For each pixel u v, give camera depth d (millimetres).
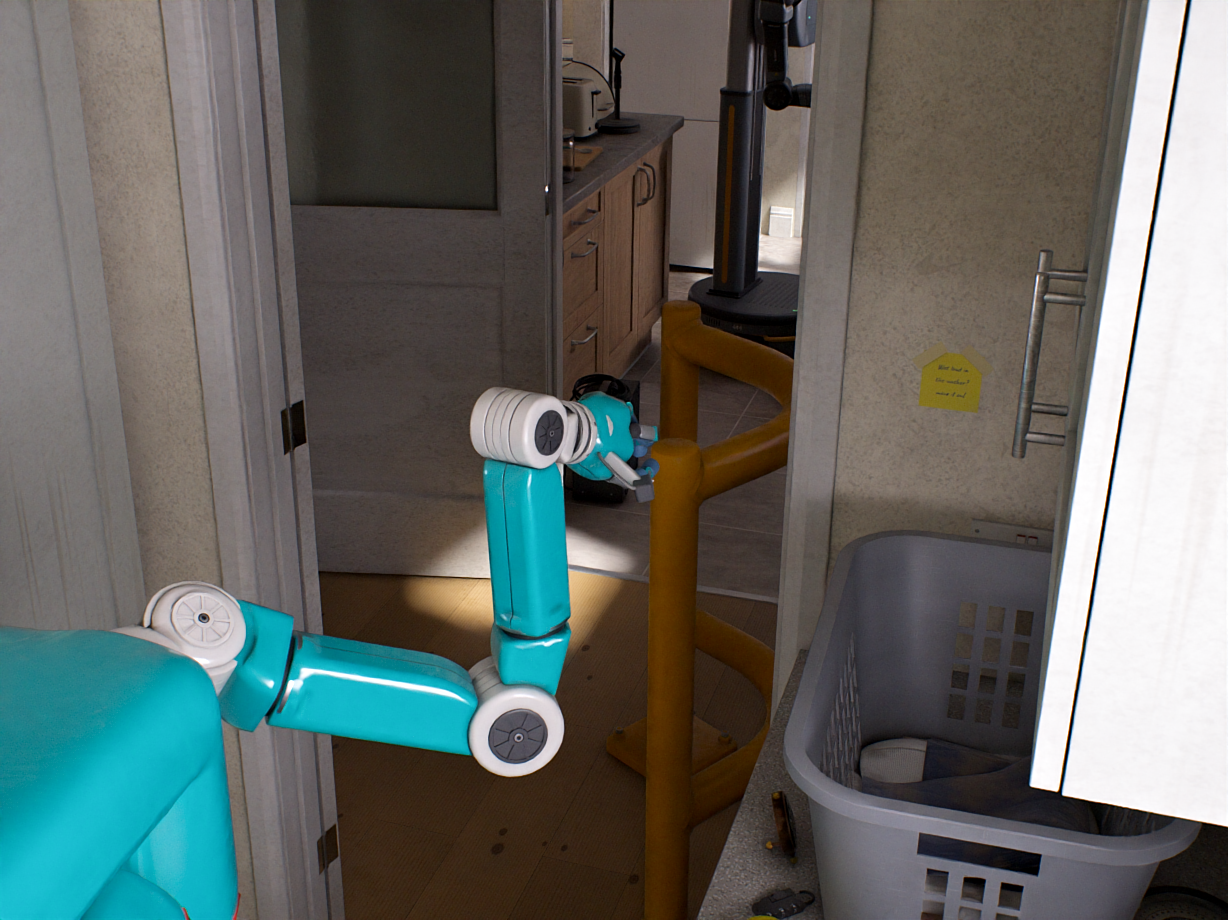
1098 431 827
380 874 3042
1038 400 1886
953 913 1409
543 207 3740
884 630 1862
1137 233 781
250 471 2312
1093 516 847
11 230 2008
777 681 2165
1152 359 802
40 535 2154
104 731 1109
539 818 3214
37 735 1098
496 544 1377
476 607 4042
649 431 1470
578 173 4736
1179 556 839
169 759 1150
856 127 1810
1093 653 878
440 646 3855
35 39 2003
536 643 1392
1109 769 904
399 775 3348
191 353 2260
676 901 2681
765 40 5143
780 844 1669
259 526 2359
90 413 2221
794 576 2078
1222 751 877
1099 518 847
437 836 3155
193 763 1188
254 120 2162
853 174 1833
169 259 2207
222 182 2128
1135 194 773
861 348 1931
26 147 2015
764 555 4338
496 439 1332
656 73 6559
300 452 2447
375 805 3249
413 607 4037
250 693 1324
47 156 2059
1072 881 1348
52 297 2109
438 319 3882
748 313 5529
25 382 2078
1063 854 1311
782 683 2153
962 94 1772
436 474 4064
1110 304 799
